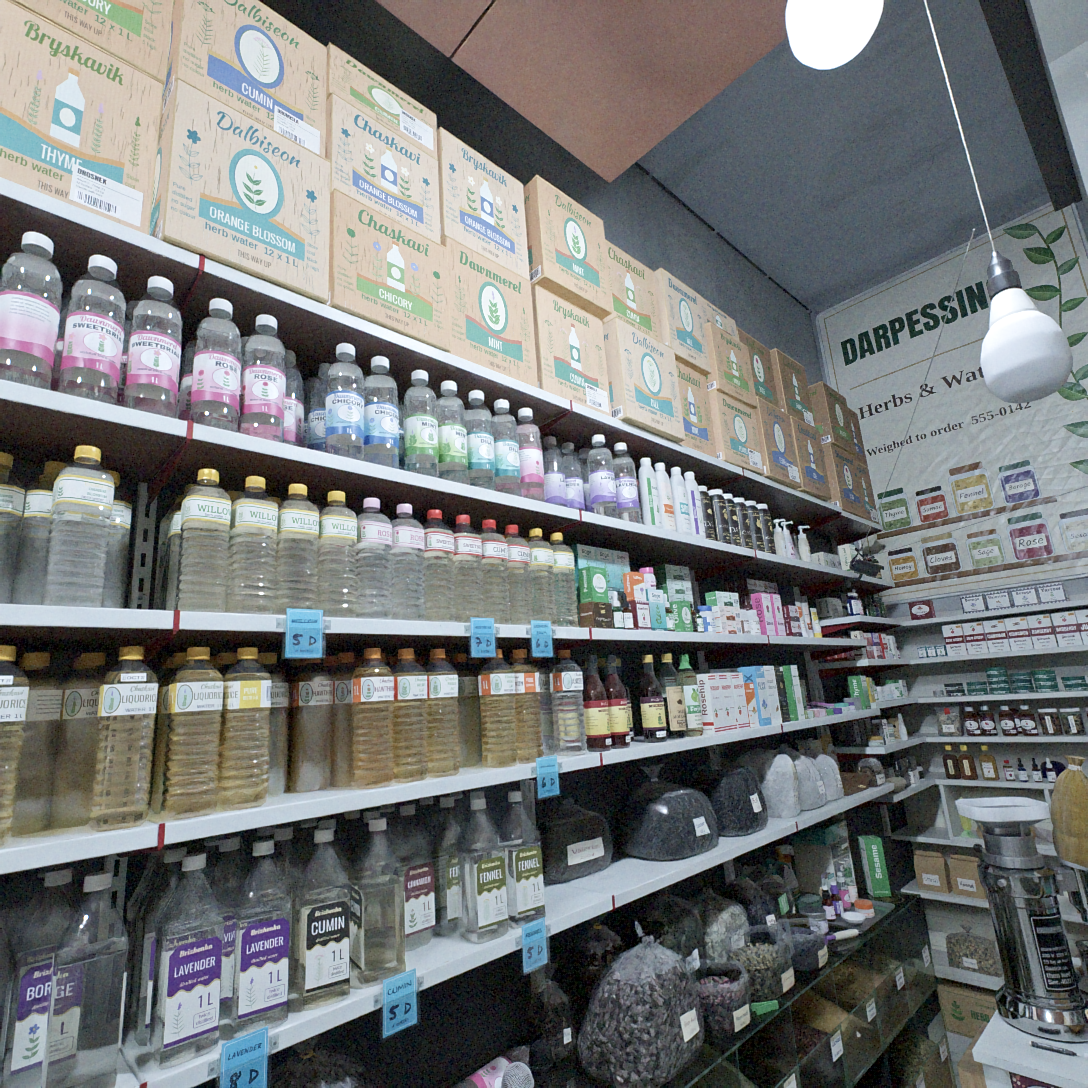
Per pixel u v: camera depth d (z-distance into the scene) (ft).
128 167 3.624
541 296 6.017
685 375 7.646
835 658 10.407
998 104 9.422
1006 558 11.011
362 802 3.697
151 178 3.700
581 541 6.387
